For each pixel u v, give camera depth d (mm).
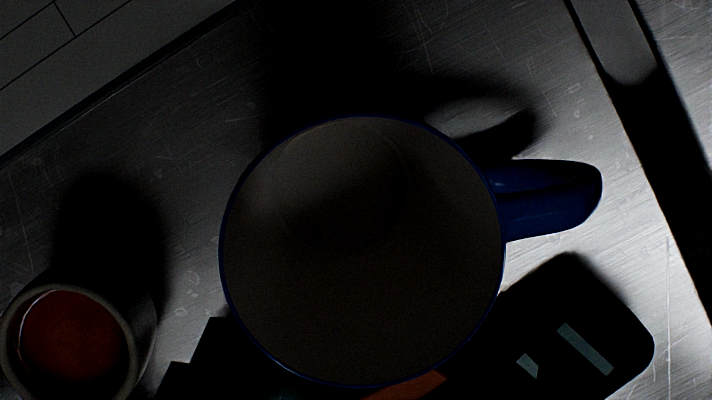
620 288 438
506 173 401
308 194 424
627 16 412
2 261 441
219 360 219
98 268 404
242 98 424
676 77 399
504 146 426
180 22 413
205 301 443
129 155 430
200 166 430
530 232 341
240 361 412
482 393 410
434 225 394
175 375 224
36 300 398
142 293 415
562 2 413
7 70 418
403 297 381
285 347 335
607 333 406
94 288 384
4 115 422
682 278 437
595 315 404
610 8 450
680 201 517
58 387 406
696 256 547
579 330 405
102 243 438
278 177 422
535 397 238
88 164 431
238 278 334
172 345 447
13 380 390
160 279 441
